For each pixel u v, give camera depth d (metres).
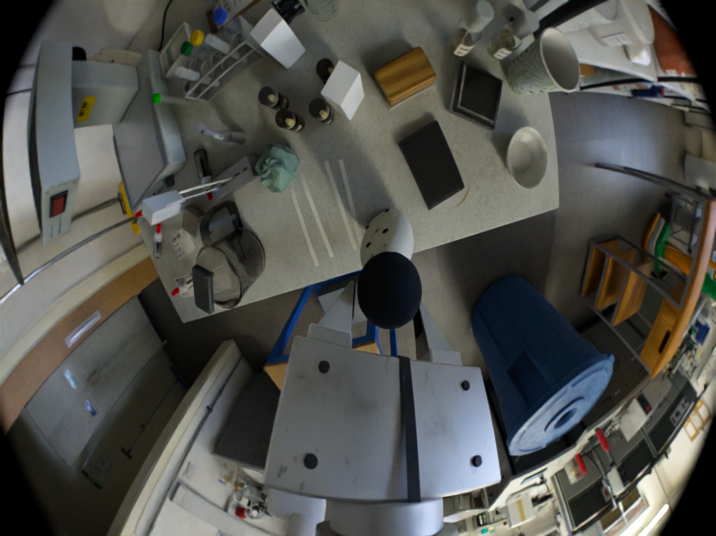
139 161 0.275
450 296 1.384
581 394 0.553
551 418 0.618
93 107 0.144
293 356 0.102
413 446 0.082
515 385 0.745
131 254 0.943
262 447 1.117
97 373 1.014
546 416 0.608
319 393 0.093
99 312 0.679
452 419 0.097
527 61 0.161
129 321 1.579
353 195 0.333
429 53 0.234
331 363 0.105
